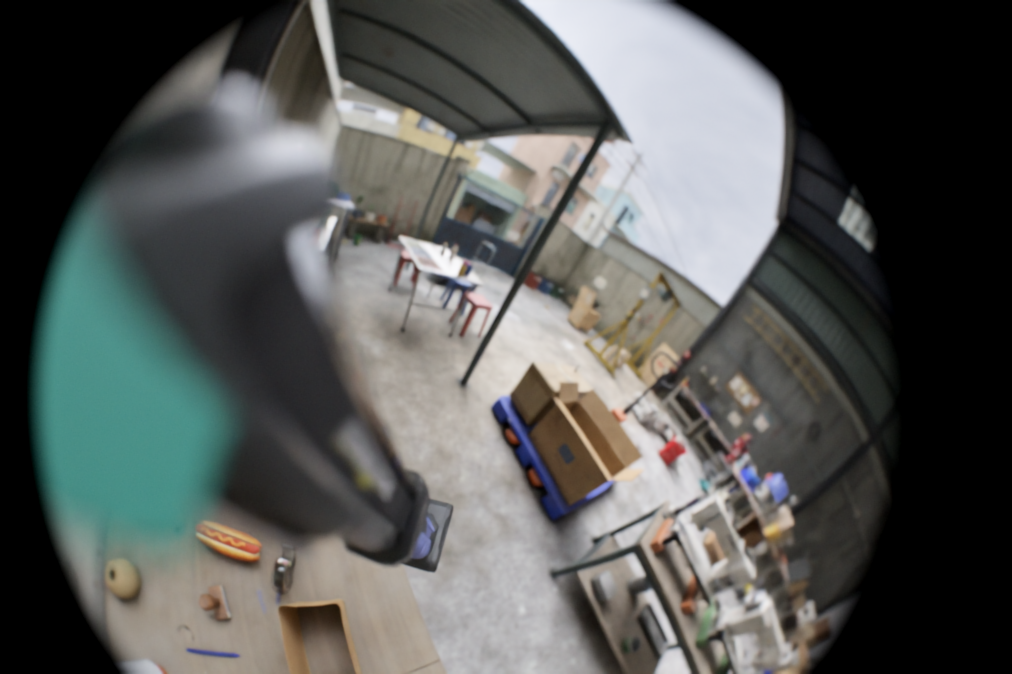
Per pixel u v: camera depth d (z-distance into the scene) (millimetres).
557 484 1615
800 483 1909
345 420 59
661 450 3101
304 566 338
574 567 1120
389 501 97
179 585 160
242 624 196
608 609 981
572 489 1503
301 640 234
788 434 2354
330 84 888
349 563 385
